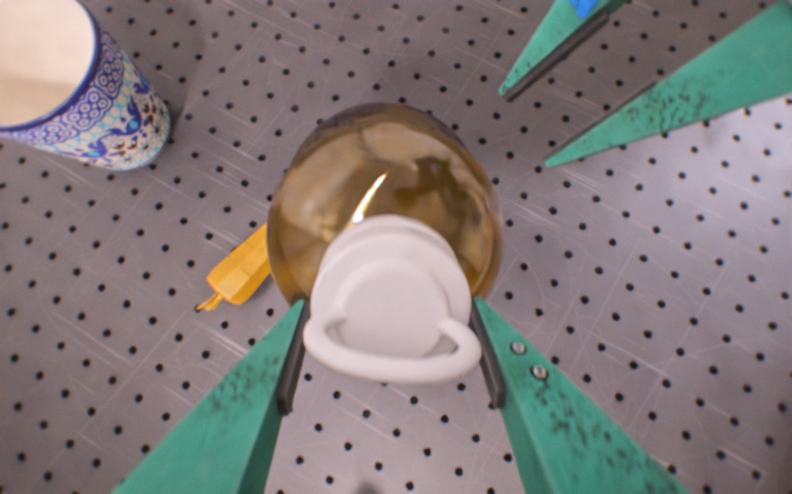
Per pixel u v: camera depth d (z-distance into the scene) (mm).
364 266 92
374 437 276
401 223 102
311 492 270
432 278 92
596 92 321
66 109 226
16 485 276
